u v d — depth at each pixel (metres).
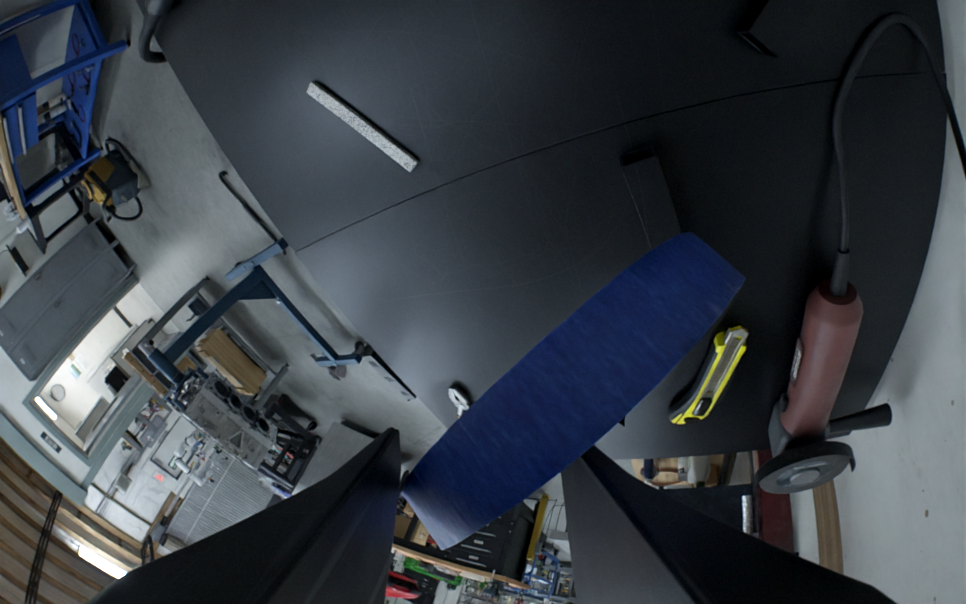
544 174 0.256
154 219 2.106
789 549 0.378
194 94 0.282
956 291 0.136
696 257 0.066
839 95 0.132
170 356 1.293
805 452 0.248
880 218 0.167
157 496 5.750
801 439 0.276
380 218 0.333
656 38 0.167
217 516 6.846
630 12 0.161
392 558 6.534
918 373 0.202
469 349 0.431
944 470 0.128
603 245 0.281
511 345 0.402
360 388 2.690
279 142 0.302
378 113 0.258
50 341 1.905
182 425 6.859
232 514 7.216
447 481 0.061
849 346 0.197
